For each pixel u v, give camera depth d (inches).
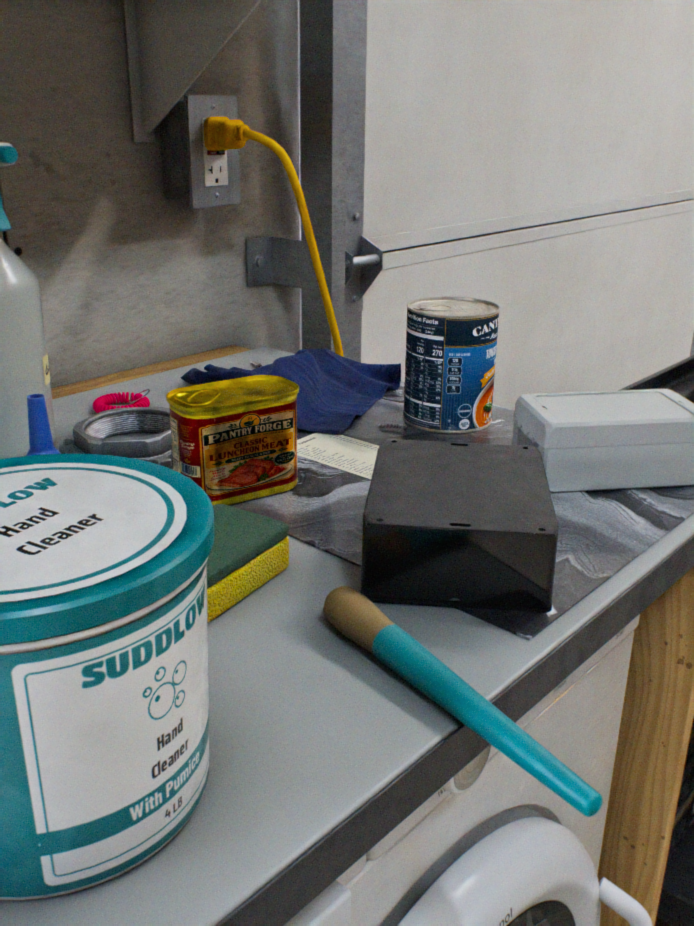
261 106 43.62
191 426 26.21
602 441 28.13
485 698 18.01
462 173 53.56
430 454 25.19
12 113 34.67
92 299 39.38
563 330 67.94
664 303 80.80
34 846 13.48
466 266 56.32
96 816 13.66
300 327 49.62
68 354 39.19
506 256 59.45
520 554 21.45
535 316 64.29
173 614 13.61
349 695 18.94
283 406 27.37
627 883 38.31
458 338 32.34
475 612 21.92
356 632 20.13
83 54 36.20
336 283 44.55
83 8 35.71
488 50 52.40
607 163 66.42
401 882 24.00
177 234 41.86
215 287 44.37
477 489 22.95
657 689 34.74
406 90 48.02
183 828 15.44
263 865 14.71
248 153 43.77
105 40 36.75
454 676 18.38
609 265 70.86
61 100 36.01
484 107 53.51
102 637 12.61
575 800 15.76
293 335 49.33
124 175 39.00
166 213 41.11
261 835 15.31
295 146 45.92
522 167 58.17
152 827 14.51
